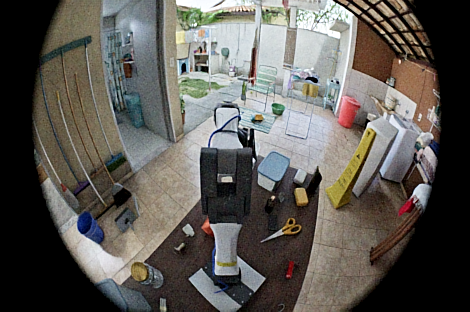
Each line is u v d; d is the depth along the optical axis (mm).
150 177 1555
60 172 535
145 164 1718
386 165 1377
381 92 2398
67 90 586
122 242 771
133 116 2297
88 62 770
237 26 5336
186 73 6470
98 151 933
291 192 677
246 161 229
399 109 1658
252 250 433
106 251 597
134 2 1759
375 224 877
